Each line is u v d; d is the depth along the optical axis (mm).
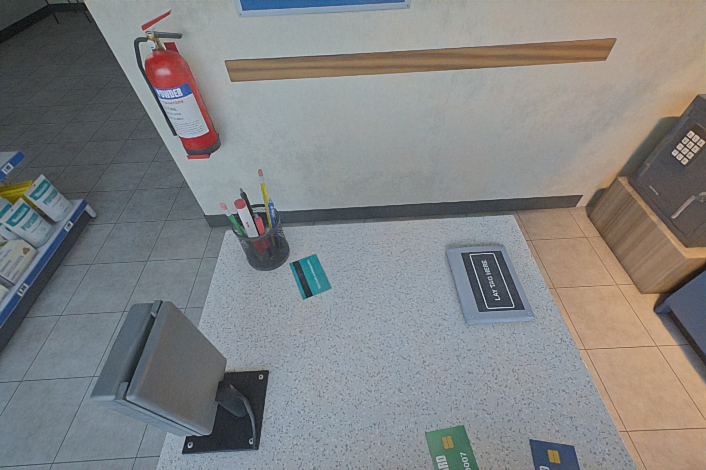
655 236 1501
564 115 1515
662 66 1365
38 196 1747
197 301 1655
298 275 603
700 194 1324
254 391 473
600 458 414
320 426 446
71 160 2468
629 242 1644
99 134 2688
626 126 1574
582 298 1593
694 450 1195
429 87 1387
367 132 1537
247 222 561
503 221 672
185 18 1163
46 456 1252
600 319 1522
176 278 1750
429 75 1348
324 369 494
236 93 1372
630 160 1733
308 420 451
